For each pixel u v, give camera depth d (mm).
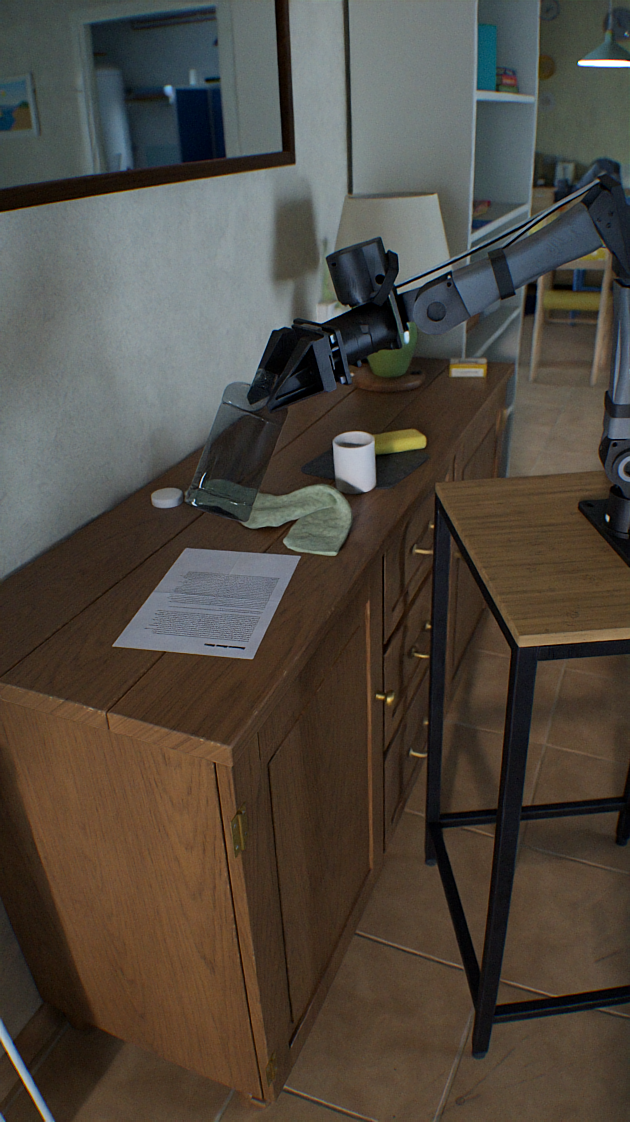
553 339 5497
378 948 1526
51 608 1044
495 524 1153
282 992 1109
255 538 1196
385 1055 1338
